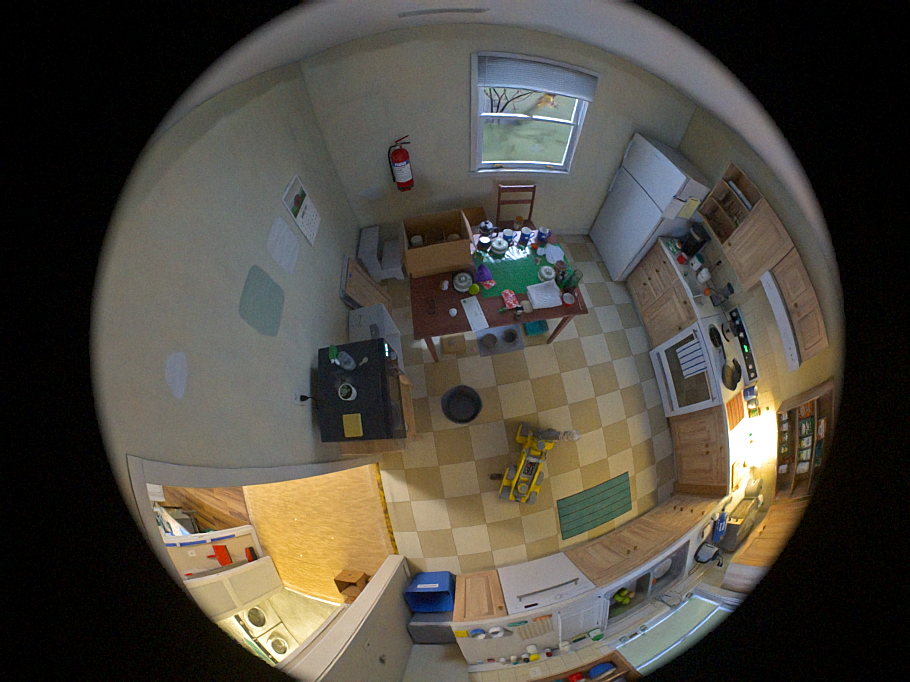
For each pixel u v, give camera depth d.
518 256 1.802
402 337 2.383
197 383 0.404
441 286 1.648
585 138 1.553
